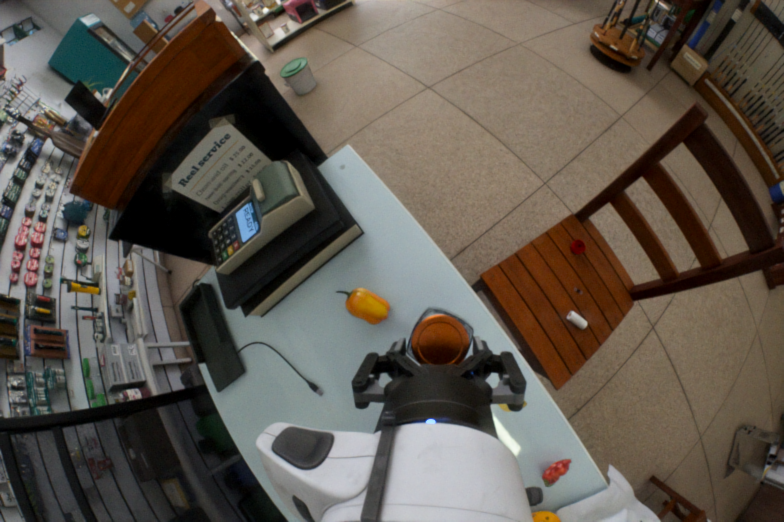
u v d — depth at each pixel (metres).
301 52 1.798
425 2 1.672
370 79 1.481
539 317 0.582
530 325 0.583
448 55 1.407
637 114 1.029
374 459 0.068
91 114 0.180
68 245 0.724
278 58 1.872
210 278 0.453
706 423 0.552
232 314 0.421
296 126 0.358
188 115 0.235
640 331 0.832
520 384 0.149
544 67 1.238
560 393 0.877
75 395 0.462
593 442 0.773
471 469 0.063
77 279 0.735
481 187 1.151
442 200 1.178
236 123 0.290
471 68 1.339
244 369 0.380
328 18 1.917
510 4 1.476
